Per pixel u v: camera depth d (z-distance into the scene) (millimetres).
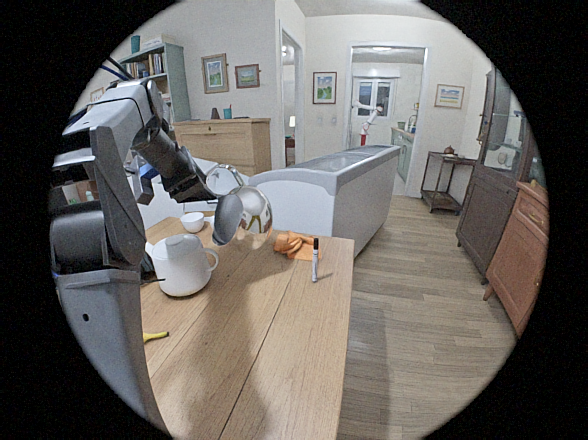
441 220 2617
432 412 828
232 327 465
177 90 2146
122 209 173
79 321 138
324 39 2752
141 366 160
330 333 453
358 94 5627
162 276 500
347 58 2784
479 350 1082
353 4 2219
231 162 2065
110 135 161
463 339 1166
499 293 1188
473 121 2501
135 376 147
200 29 1971
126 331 154
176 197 432
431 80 2640
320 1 2189
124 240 170
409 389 948
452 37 2307
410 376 1007
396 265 1840
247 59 2017
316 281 595
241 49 1985
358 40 2657
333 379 365
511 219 1164
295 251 726
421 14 2194
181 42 2071
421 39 2448
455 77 2535
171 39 1985
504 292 1140
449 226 2471
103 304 146
